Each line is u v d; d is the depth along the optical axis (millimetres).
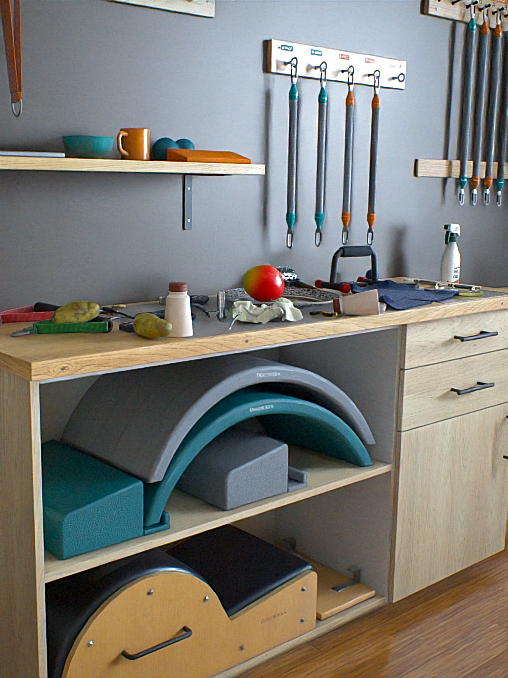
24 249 2027
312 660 2186
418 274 3043
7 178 1973
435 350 2338
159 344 1687
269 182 2510
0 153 1766
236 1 2332
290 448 2435
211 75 2314
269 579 2128
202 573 2186
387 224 2890
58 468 1897
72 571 1681
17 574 1690
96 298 2178
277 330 1893
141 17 2144
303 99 2550
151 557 1904
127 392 2021
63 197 2075
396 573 2372
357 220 2788
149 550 1954
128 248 2220
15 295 2030
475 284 3287
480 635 2321
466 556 2601
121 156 2062
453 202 3117
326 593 2352
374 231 2851
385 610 2447
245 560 2221
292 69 2434
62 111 2040
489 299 2432
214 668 1990
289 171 2483
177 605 1886
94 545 1737
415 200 2970
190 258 2358
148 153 2065
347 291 2496
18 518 1658
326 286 2559
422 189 2987
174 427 1837
